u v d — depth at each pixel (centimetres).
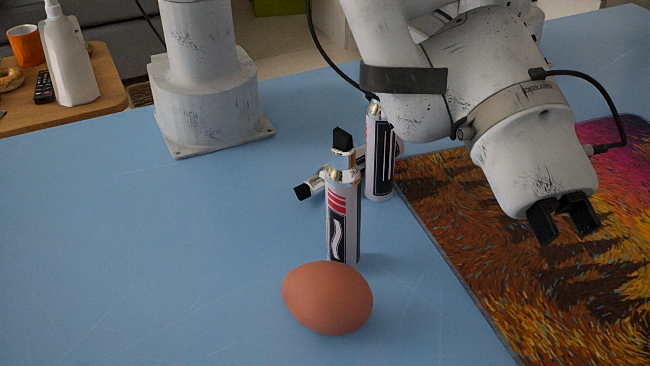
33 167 68.7
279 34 279.0
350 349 46.9
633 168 65.6
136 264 55.2
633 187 62.8
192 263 55.2
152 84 71.7
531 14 83.2
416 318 49.3
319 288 44.8
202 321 49.5
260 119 74.7
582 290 51.1
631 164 66.2
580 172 38.6
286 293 47.0
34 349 47.4
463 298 51.0
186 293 52.1
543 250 55.3
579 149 39.9
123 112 78.7
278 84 84.2
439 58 42.1
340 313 44.4
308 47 266.1
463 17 43.3
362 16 40.9
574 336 47.1
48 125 134.4
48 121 134.0
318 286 44.9
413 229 58.4
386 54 41.2
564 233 57.1
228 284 52.9
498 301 50.4
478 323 48.7
